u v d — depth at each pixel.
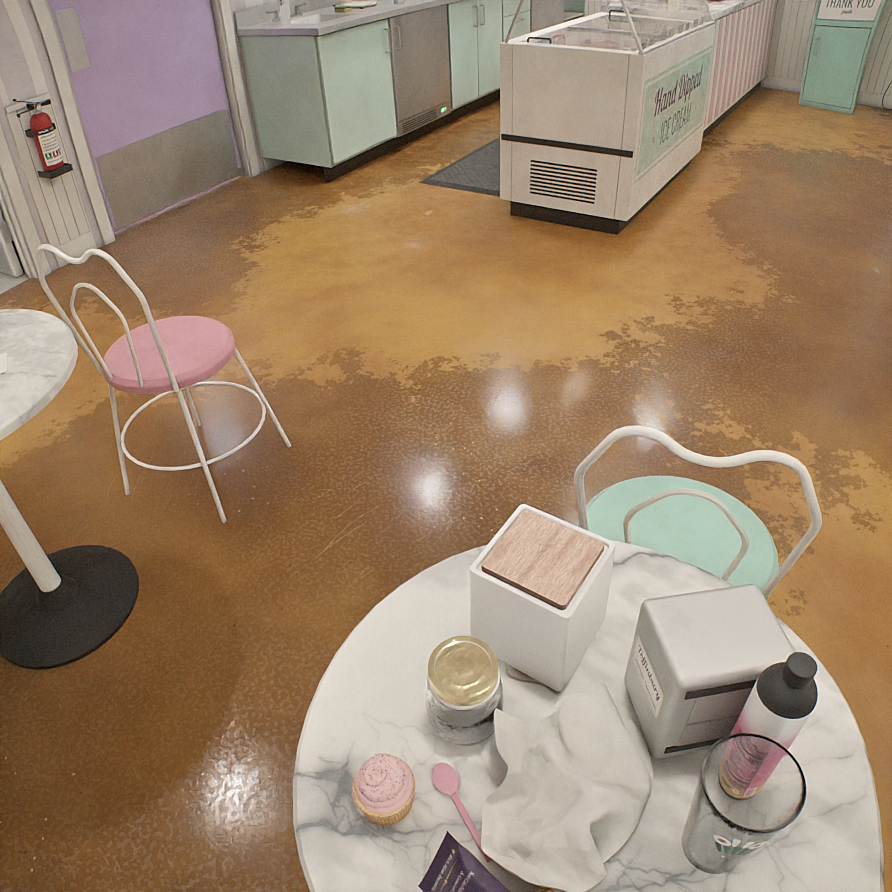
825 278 3.032
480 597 0.750
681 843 0.631
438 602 0.868
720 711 0.642
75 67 3.269
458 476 2.142
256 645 1.703
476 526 1.973
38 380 1.325
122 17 3.377
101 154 3.591
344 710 0.762
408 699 0.768
